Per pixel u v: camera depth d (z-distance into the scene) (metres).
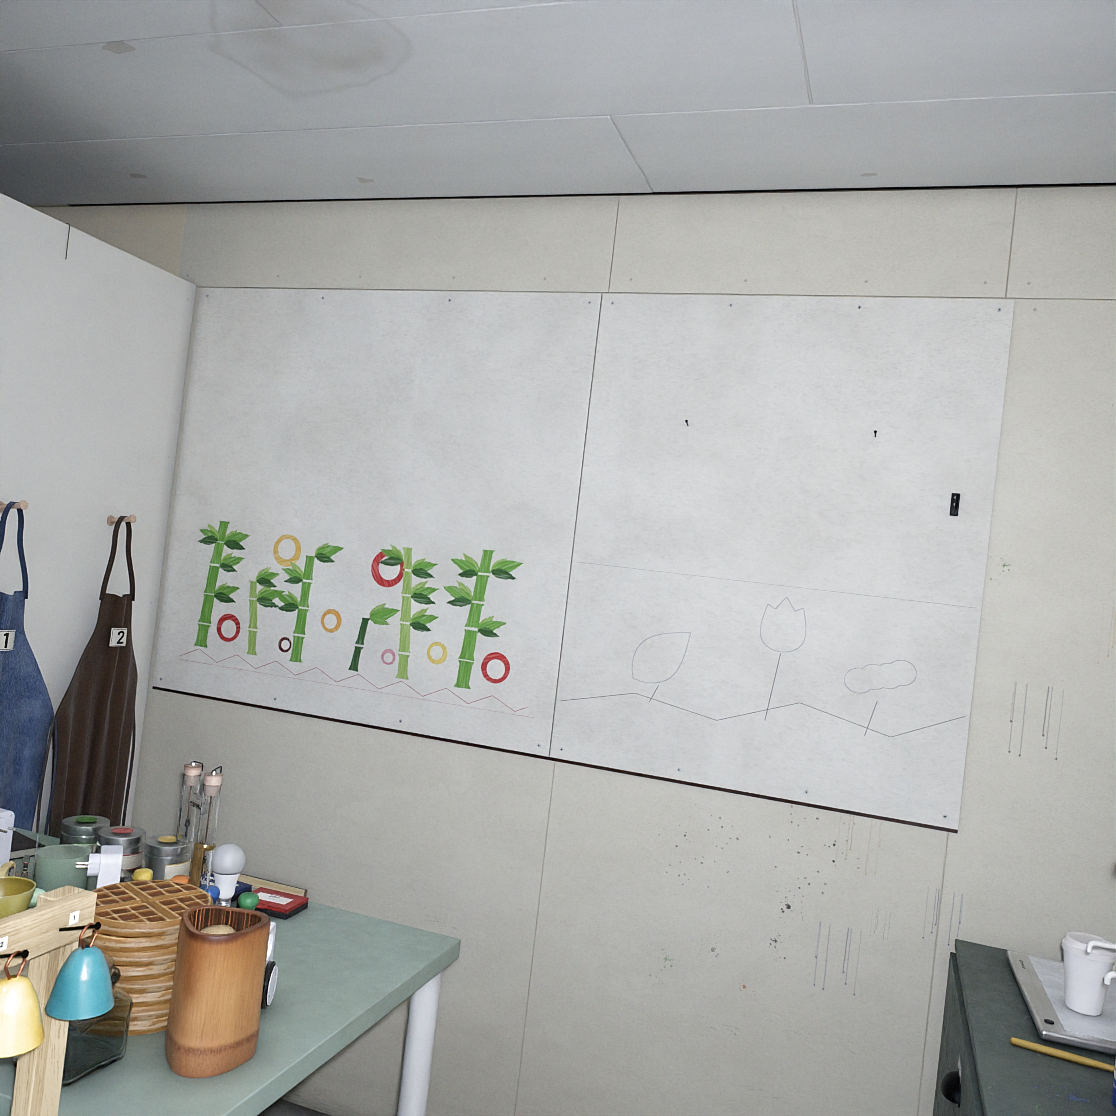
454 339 2.681
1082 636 2.157
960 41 1.708
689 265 2.485
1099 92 1.819
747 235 2.442
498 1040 2.542
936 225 2.299
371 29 1.887
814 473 2.354
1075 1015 1.755
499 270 2.655
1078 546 2.169
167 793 2.915
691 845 2.408
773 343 2.401
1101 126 1.937
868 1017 2.257
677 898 2.413
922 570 2.264
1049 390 2.204
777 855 2.342
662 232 2.513
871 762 2.278
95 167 2.783
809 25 1.712
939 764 2.231
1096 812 2.131
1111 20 1.602
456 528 2.649
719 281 2.458
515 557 2.590
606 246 2.560
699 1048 2.377
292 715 2.791
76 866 1.649
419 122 2.264
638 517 2.488
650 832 2.443
